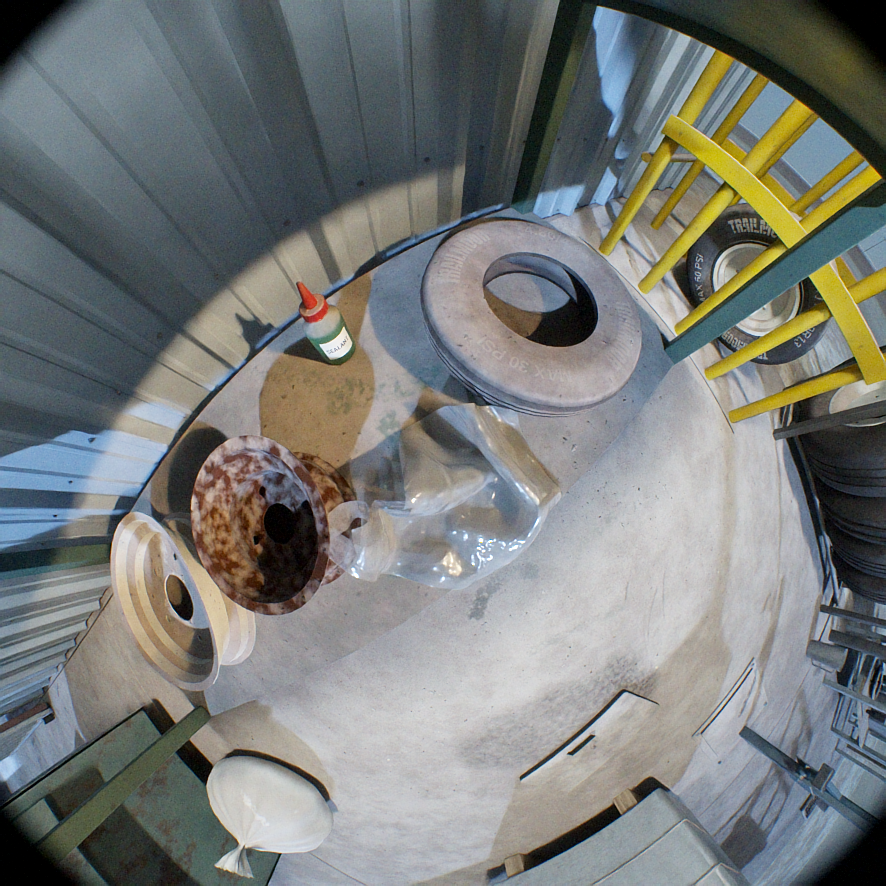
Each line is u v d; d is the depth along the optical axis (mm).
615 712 517
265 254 386
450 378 486
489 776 485
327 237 427
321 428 467
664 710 520
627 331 411
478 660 593
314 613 409
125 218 134
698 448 706
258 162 218
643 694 546
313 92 163
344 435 466
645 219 911
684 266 860
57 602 295
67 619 355
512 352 397
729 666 537
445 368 489
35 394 133
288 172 263
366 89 194
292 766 458
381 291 517
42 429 166
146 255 194
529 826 398
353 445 463
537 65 219
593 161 564
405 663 587
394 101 235
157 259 218
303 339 496
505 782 476
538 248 451
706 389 747
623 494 676
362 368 487
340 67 143
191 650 319
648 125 451
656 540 653
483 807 439
